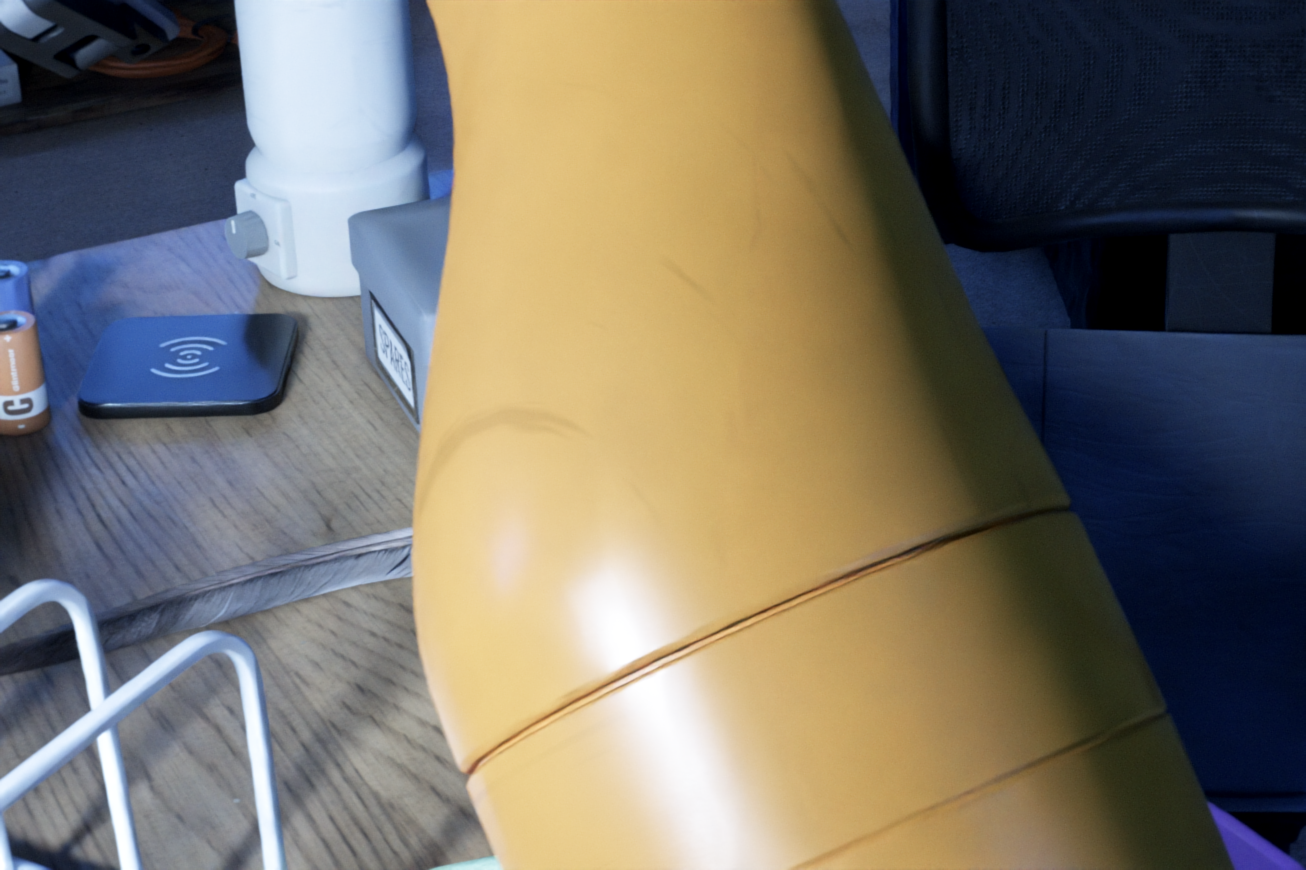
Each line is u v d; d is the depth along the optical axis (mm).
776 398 363
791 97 388
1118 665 375
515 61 411
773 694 353
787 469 360
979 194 1875
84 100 3542
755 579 356
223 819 990
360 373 1291
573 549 363
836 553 357
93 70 3610
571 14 405
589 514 363
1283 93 1854
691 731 355
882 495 361
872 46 3771
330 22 1300
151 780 1012
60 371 1303
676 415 363
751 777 353
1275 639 1603
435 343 410
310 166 1336
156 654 1086
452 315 402
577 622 362
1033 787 355
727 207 378
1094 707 365
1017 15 1820
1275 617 1616
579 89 398
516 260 390
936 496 365
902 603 357
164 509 1186
